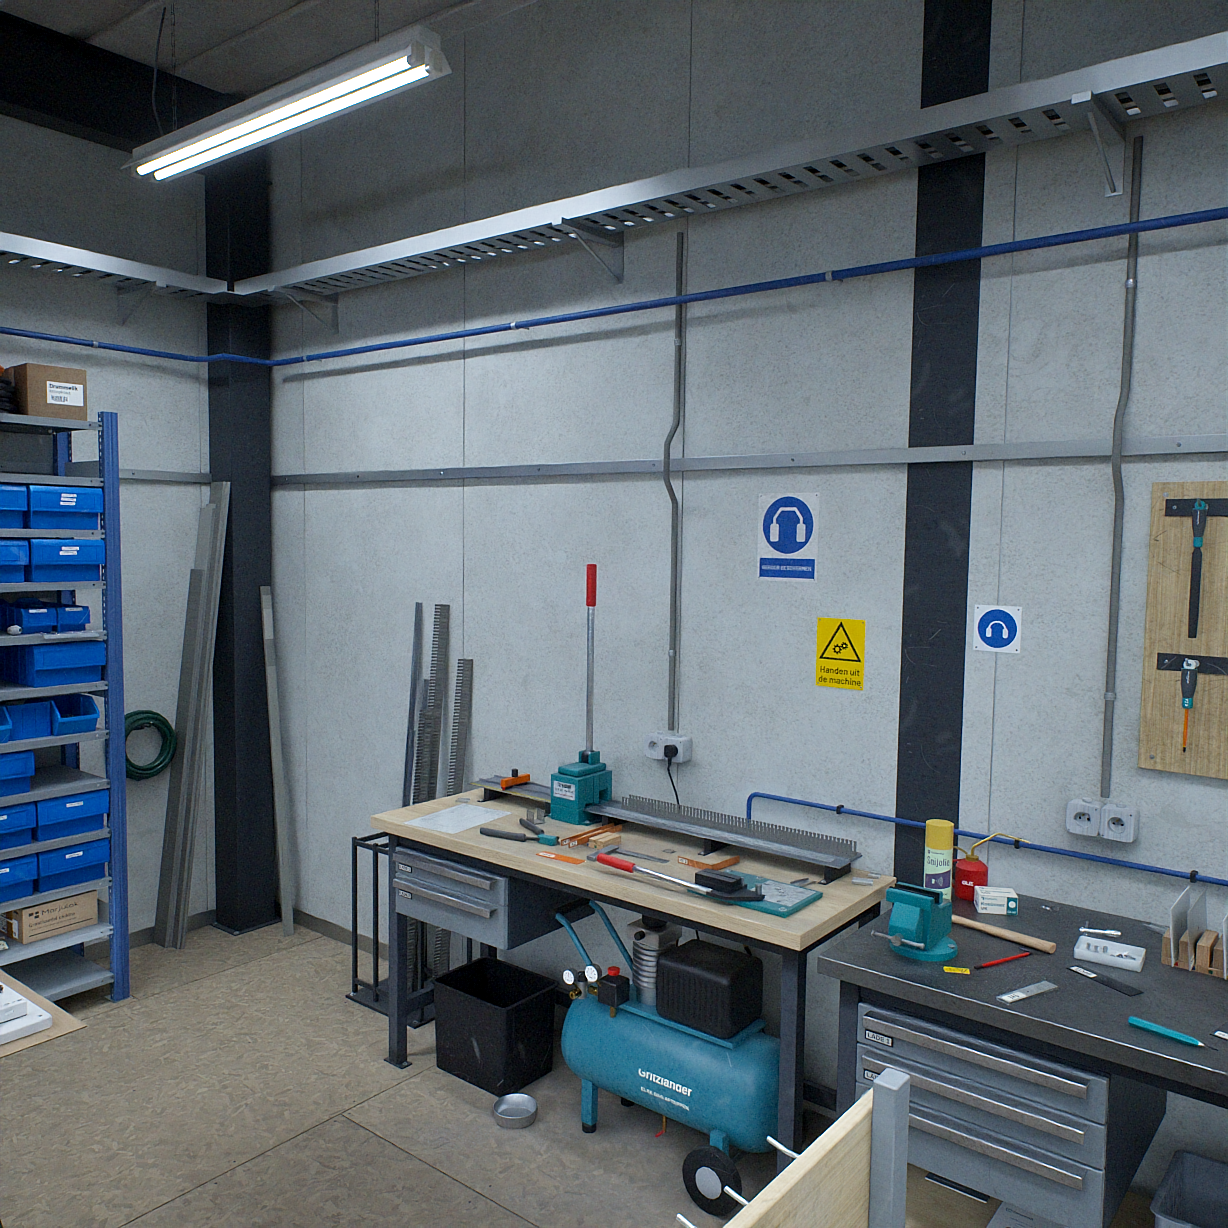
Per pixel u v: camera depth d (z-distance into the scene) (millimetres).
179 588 4530
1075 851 2630
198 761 4478
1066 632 2617
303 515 4572
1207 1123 2476
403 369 4116
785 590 3106
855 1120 717
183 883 4455
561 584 3657
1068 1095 1987
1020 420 2661
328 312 4392
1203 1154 2485
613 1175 2921
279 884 4828
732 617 3225
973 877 2607
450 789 3954
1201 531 2350
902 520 2869
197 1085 3366
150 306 4359
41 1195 2805
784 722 3130
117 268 3967
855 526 2956
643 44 3326
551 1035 3459
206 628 4491
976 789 2778
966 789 2795
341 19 3741
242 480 4536
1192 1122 2496
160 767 4421
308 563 4567
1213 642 2401
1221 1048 1872
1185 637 2436
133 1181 2868
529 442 3717
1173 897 2496
